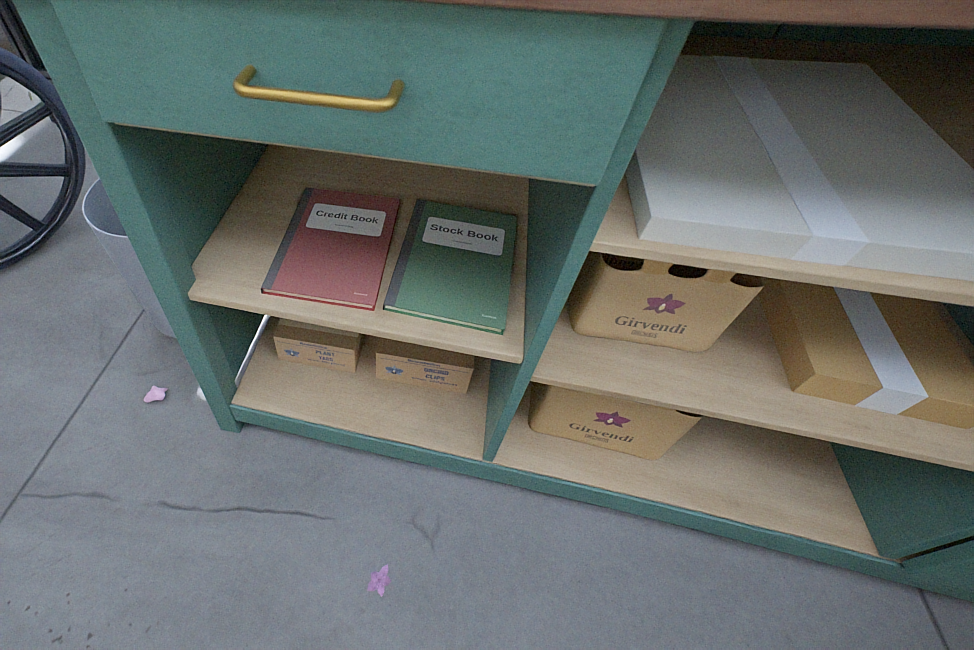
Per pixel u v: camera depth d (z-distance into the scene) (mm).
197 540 906
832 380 619
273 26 389
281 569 873
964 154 570
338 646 799
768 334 712
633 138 402
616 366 681
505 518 922
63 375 1144
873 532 791
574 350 700
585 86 364
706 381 664
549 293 560
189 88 449
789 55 743
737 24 780
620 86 358
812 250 457
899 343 647
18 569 882
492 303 695
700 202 481
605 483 849
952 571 719
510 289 729
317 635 809
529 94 378
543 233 663
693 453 882
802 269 461
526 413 938
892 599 839
